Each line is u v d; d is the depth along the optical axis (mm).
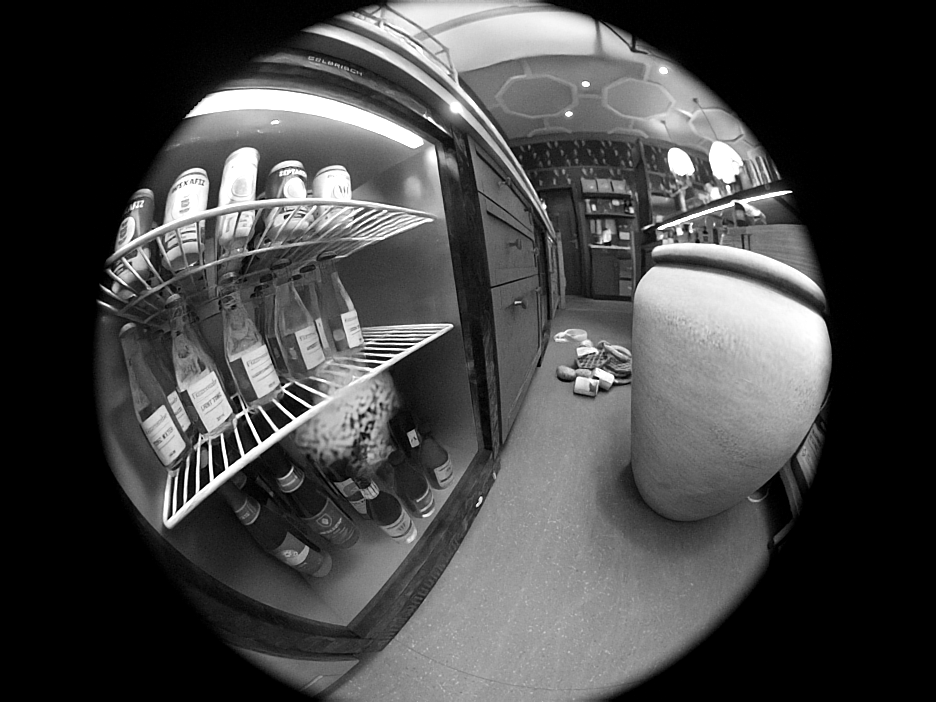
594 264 2798
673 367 212
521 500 484
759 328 68
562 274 2315
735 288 98
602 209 2559
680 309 185
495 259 431
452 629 187
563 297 2429
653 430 273
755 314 72
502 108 1559
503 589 269
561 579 260
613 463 510
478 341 387
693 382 175
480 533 413
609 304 2644
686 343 181
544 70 626
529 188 698
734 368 108
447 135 221
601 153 1991
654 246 1149
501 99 1336
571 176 2506
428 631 181
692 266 168
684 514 199
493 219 412
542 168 2650
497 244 439
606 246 2561
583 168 2320
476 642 154
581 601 194
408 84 110
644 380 298
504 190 483
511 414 606
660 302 227
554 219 3124
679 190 724
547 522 406
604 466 512
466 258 331
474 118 246
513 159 453
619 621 107
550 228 1590
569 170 2460
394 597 186
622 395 797
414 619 208
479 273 353
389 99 110
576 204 2721
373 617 143
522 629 170
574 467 543
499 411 512
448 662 106
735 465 99
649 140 1274
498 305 438
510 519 437
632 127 1182
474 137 286
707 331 143
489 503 493
